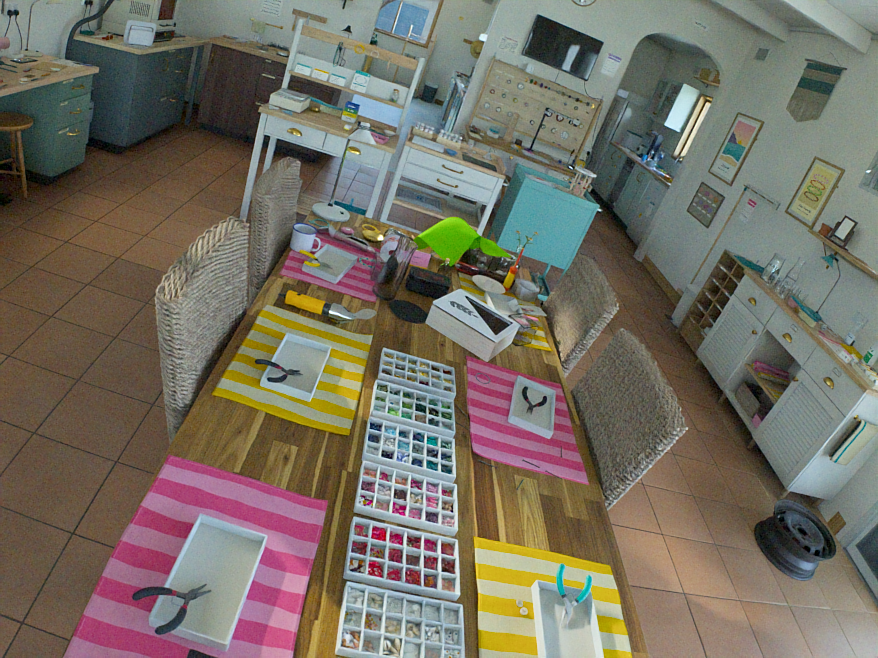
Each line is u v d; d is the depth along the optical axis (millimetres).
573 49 5148
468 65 11414
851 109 3548
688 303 4774
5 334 2062
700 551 2403
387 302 1816
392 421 1315
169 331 1047
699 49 7064
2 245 2544
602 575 1112
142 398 2082
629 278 5620
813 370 2963
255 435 1135
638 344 1580
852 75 3576
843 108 3636
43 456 1683
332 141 3434
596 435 1548
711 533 2541
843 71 3682
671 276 5643
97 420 1905
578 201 3619
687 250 5466
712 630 2003
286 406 1240
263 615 812
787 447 3007
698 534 2504
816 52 4039
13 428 1718
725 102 5371
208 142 4880
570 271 2178
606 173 8489
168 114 4559
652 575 2183
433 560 1010
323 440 1193
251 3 5001
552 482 1327
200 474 998
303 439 1175
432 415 1375
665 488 2742
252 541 916
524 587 1028
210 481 994
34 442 1712
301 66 3599
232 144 5040
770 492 3036
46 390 1919
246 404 1200
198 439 1070
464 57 11330
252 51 4712
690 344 4526
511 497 1236
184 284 1074
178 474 979
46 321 2227
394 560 976
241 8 5022
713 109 5441
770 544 2516
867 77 3415
